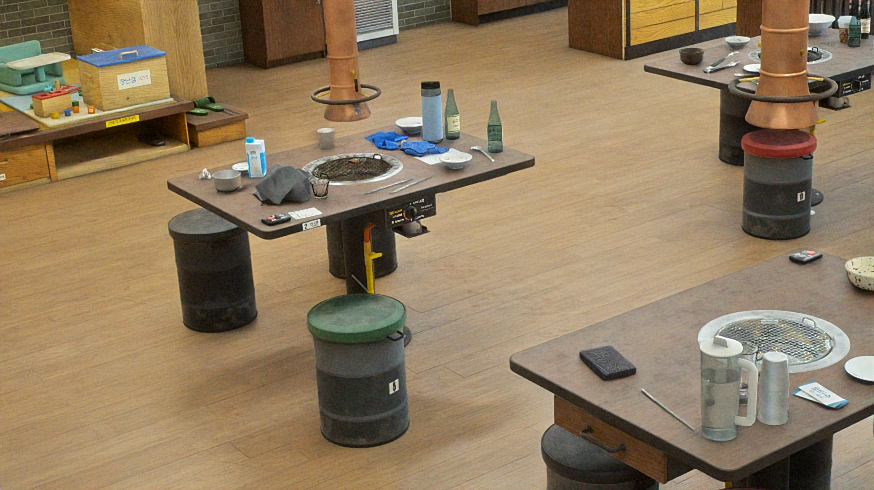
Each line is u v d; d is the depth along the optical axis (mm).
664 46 9913
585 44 10037
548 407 4913
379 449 4690
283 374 5274
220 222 5594
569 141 7957
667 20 9861
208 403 5078
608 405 3375
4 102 8225
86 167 7837
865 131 7846
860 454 4497
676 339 3708
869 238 6291
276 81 9676
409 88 9300
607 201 6949
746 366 3100
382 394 4659
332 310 4690
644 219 6675
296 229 4730
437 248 6450
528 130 8213
